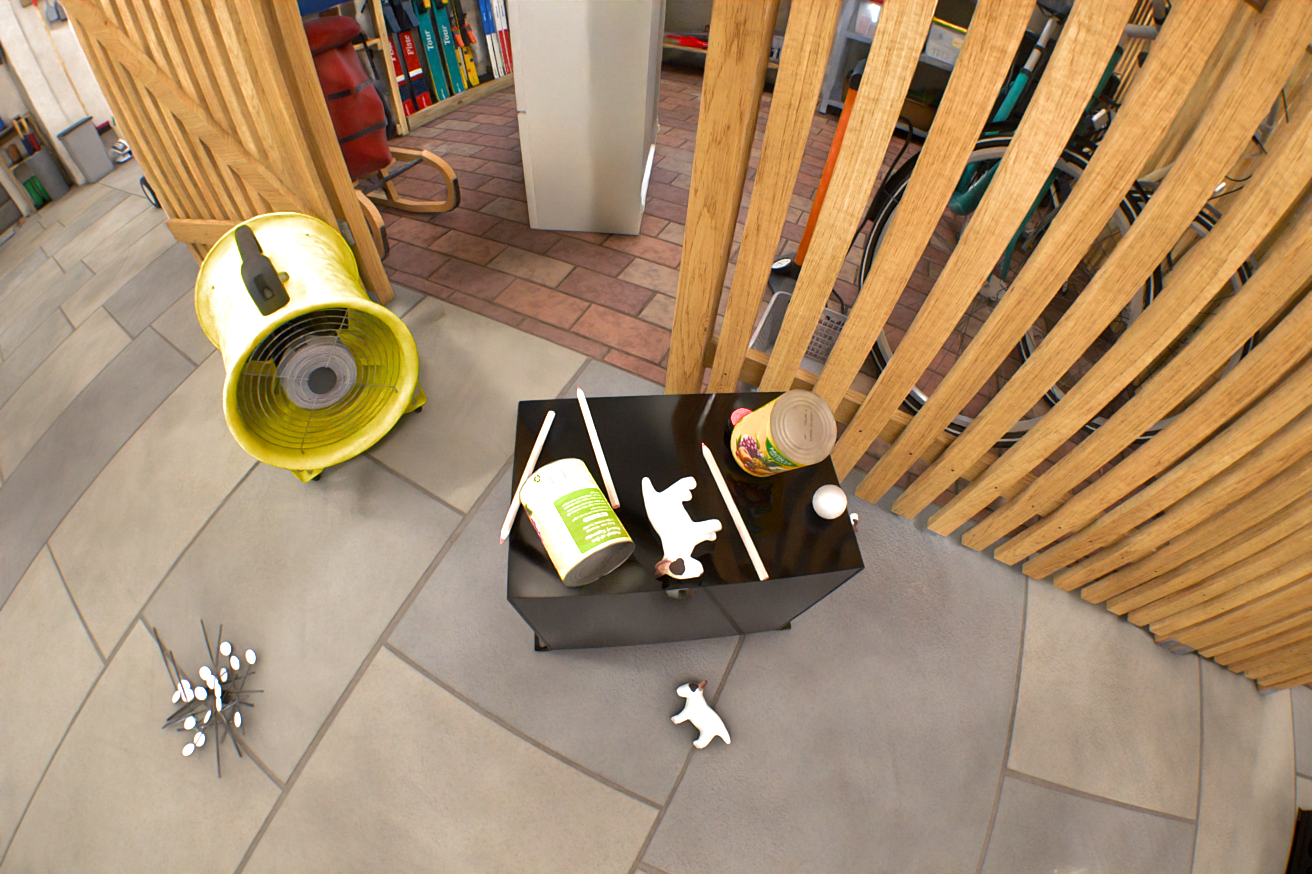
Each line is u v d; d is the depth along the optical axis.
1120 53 0.497
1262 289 0.263
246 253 0.564
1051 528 0.677
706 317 0.719
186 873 0.408
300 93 0.668
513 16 0.863
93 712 0.510
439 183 1.590
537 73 0.989
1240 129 0.195
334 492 0.851
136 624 0.631
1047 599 0.799
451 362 1.062
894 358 0.612
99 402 0.927
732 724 0.674
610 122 1.101
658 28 1.367
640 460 0.540
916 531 0.883
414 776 0.588
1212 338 0.333
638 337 1.137
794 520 0.508
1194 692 0.648
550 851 0.548
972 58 0.305
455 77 2.082
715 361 0.783
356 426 0.848
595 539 0.404
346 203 0.906
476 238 1.361
